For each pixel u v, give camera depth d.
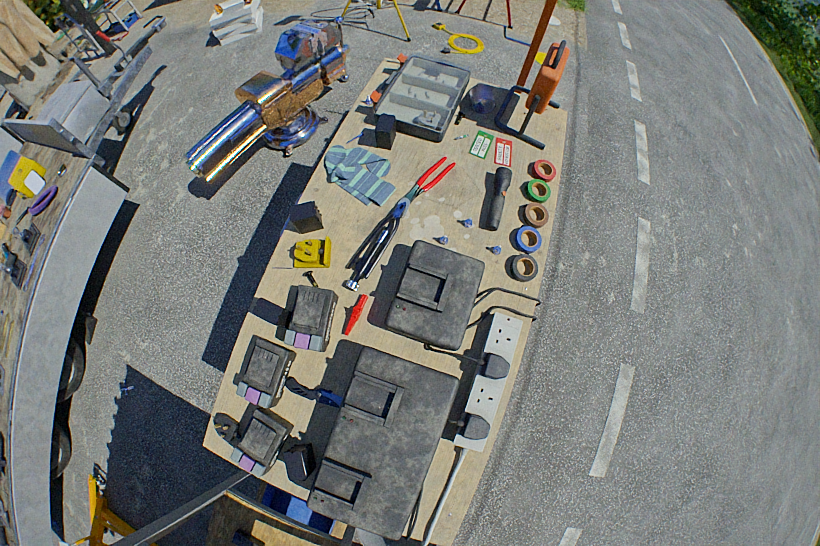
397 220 0.681
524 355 1.409
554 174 0.723
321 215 0.705
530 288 0.668
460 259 0.617
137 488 1.181
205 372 1.375
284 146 1.637
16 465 0.650
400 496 0.481
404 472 0.493
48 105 1.029
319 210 0.684
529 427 1.324
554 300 1.475
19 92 1.829
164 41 2.149
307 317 0.586
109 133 1.822
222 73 1.913
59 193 0.991
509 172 0.699
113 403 1.303
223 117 1.781
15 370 0.760
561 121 0.793
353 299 0.661
